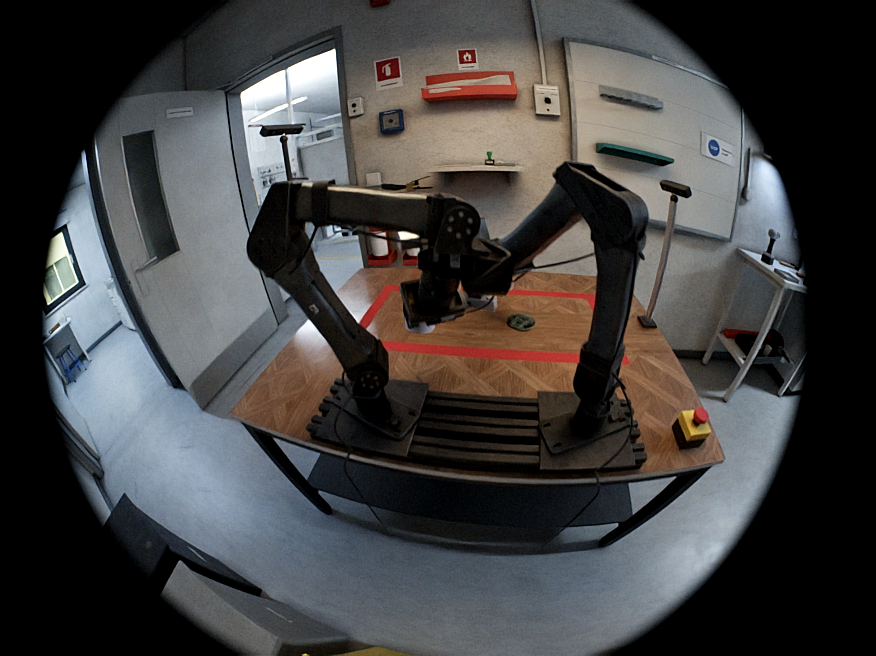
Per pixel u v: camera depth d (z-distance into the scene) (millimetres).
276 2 793
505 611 590
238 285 1827
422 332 589
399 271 1265
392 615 612
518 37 831
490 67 972
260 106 5065
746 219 855
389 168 1404
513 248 438
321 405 580
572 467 394
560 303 927
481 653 456
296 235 364
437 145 1279
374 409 516
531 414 523
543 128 1091
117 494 780
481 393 631
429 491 871
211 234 1507
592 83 839
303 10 850
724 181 799
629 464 366
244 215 1829
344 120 1273
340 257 3764
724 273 1093
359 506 1028
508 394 618
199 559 478
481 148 1237
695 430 364
